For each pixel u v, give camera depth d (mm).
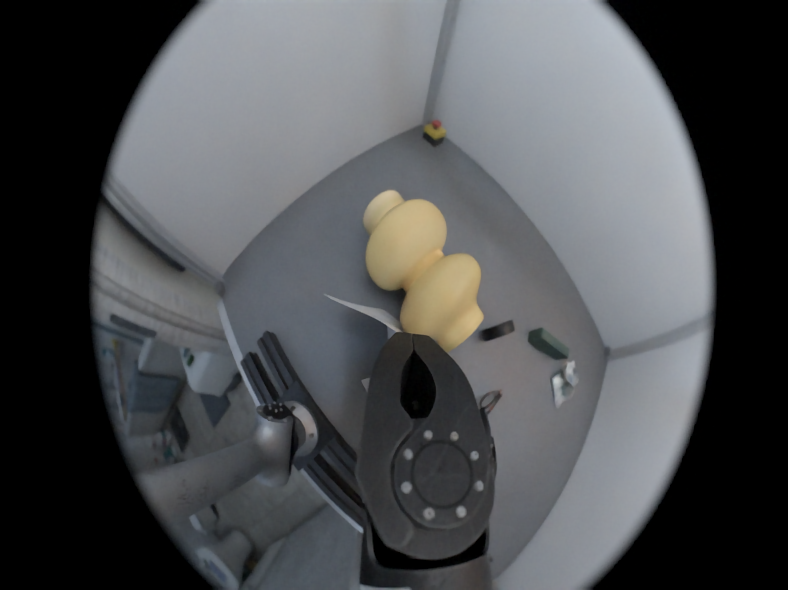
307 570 247
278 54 174
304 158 430
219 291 368
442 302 273
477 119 532
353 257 471
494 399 365
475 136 587
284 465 188
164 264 233
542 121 361
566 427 394
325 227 487
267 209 435
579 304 540
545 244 590
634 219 240
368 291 451
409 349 126
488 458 62
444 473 58
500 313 479
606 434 300
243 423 806
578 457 357
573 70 181
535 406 411
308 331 404
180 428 572
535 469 350
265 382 326
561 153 372
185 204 199
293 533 569
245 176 313
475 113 521
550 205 507
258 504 622
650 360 239
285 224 475
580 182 366
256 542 461
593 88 166
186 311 279
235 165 272
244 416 823
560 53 175
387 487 51
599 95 164
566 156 363
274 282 424
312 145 421
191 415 675
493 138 537
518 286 513
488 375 426
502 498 322
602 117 194
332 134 445
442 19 300
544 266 557
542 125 369
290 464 222
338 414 361
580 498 228
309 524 607
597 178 307
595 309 508
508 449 370
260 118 252
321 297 432
